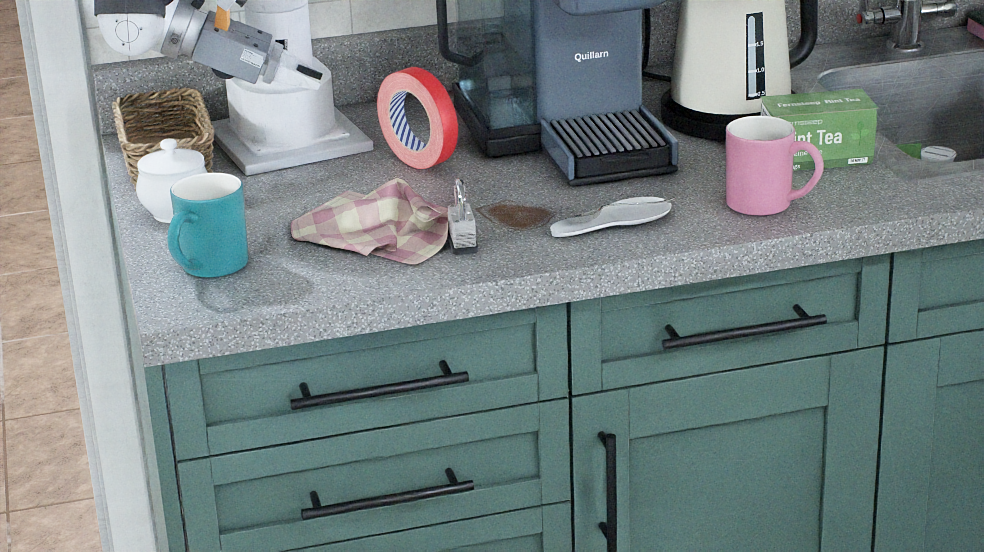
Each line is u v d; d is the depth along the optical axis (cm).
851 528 233.8
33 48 240.1
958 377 227.9
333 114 237.3
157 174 213.9
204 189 206.8
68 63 240.4
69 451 346.7
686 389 218.3
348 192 223.6
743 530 230.5
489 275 202.1
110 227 253.3
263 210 220.0
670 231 210.5
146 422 229.9
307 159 232.1
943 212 212.4
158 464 204.4
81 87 242.2
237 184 204.7
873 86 257.9
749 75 231.5
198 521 208.8
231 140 236.8
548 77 228.7
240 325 195.2
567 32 226.7
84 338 258.2
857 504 232.4
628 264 204.2
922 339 224.2
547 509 220.5
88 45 240.8
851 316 220.8
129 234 215.3
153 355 194.1
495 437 214.3
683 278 206.8
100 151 248.3
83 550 317.2
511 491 218.1
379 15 249.2
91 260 253.0
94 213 250.2
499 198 220.6
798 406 223.5
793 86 250.1
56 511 328.5
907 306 221.3
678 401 218.7
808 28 241.9
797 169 224.7
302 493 211.7
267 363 202.5
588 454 218.6
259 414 205.9
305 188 225.5
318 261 206.9
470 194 222.0
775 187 211.6
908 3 257.5
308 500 212.3
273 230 214.8
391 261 206.2
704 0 229.6
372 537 215.8
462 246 206.7
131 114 243.2
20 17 242.7
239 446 206.0
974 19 264.7
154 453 209.5
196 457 205.3
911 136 262.4
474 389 210.7
